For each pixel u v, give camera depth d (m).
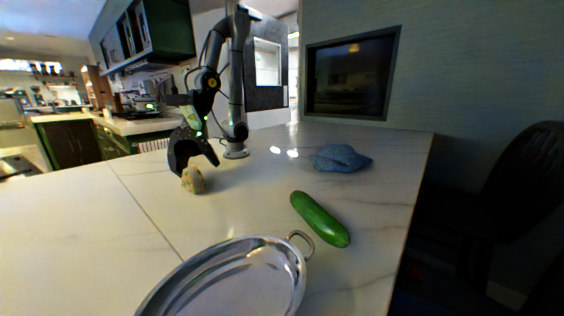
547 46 0.748
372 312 0.201
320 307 0.207
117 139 1.820
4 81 4.828
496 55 0.838
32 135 2.429
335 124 1.365
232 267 0.255
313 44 1.373
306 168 0.587
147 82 2.710
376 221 0.342
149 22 1.455
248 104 2.244
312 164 0.617
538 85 0.785
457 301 0.465
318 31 1.330
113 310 0.209
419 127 1.085
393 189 0.451
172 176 0.550
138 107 2.518
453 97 0.962
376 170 0.561
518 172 0.725
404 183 0.479
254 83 2.257
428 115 1.045
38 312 0.208
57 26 2.652
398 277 0.528
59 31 2.854
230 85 0.645
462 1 0.863
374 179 0.504
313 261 0.264
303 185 0.480
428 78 1.007
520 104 0.828
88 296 0.224
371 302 0.211
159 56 1.808
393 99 1.135
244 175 0.546
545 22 0.738
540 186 0.589
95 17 2.379
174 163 0.448
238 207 0.393
